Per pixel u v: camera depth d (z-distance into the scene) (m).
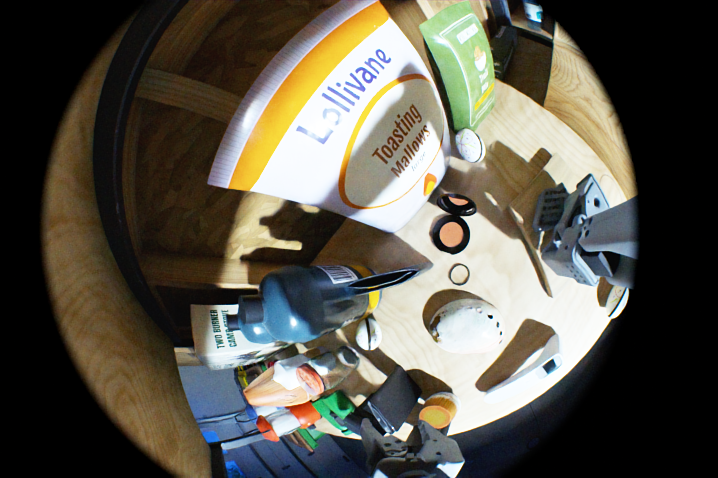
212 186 0.245
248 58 0.119
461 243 0.178
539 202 0.085
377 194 0.124
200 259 0.316
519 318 0.092
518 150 0.116
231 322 0.188
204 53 0.069
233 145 0.072
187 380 0.769
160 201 0.180
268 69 0.053
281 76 0.060
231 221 0.324
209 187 0.242
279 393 0.215
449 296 0.179
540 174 0.084
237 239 0.368
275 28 0.093
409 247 0.237
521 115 0.095
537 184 0.090
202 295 0.424
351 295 0.181
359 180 0.107
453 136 0.199
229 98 0.112
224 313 0.261
